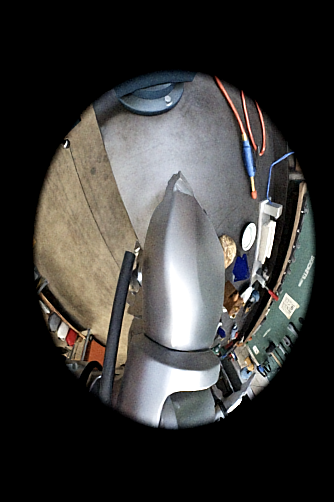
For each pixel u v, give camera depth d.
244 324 0.964
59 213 0.702
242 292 0.486
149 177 0.200
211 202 0.261
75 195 0.728
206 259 0.057
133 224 0.228
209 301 0.050
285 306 0.386
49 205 0.609
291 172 0.217
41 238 0.660
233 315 0.354
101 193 0.839
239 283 0.474
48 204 0.598
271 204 0.284
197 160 0.210
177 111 0.151
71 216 0.782
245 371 0.924
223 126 0.183
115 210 0.954
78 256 0.966
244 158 0.224
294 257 0.277
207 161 0.216
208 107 0.156
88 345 1.382
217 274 0.067
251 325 0.836
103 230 0.982
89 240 0.959
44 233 0.667
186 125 0.170
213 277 0.060
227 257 0.297
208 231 0.070
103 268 1.137
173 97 0.123
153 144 0.173
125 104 0.110
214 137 0.193
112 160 0.161
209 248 0.064
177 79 0.090
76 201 0.755
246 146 0.196
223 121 0.176
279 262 0.426
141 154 0.175
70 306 1.159
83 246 0.953
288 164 0.206
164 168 0.201
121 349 2.025
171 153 0.191
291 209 0.277
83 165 0.655
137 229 0.235
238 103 0.153
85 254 0.994
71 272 0.991
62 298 1.056
